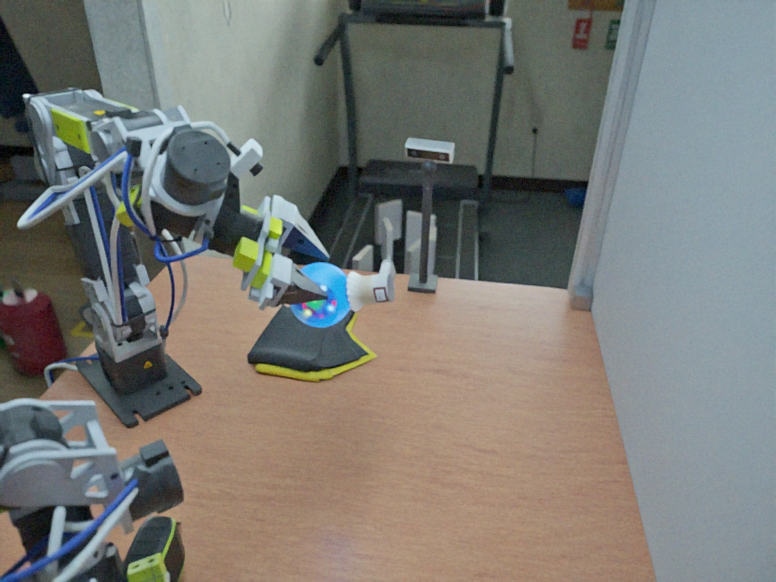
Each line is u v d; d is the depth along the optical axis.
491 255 3.163
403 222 3.084
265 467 0.863
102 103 0.765
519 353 1.104
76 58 3.834
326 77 3.420
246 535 0.767
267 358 1.031
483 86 3.626
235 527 0.777
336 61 3.649
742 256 0.580
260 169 0.668
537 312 1.222
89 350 1.086
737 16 0.645
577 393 1.013
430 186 1.177
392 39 3.551
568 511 0.809
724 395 0.590
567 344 1.131
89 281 0.882
